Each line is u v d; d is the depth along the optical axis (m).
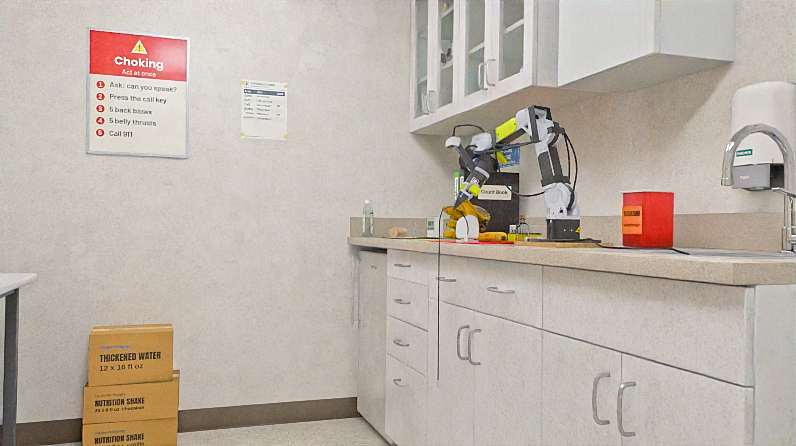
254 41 3.199
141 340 2.777
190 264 3.105
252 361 3.197
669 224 1.900
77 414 2.954
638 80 2.093
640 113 2.221
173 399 2.802
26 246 2.889
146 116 3.039
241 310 3.180
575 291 1.482
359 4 3.368
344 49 3.342
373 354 3.061
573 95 2.431
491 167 2.088
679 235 1.989
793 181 1.459
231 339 3.166
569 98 2.487
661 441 1.220
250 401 3.195
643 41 1.804
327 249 3.315
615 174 2.340
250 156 3.193
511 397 1.754
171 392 2.800
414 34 3.379
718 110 1.907
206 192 3.128
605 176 2.394
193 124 3.109
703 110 1.960
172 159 3.079
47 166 2.914
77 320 2.953
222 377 3.153
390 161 3.422
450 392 2.137
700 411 1.132
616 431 1.342
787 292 1.073
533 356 1.650
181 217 3.092
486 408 1.892
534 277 1.649
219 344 3.148
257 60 3.203
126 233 3.016
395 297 2.676
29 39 2.893
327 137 3.315
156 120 3.053
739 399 1.056
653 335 1.242
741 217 1.777
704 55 1.819
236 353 3.173
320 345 3.304
